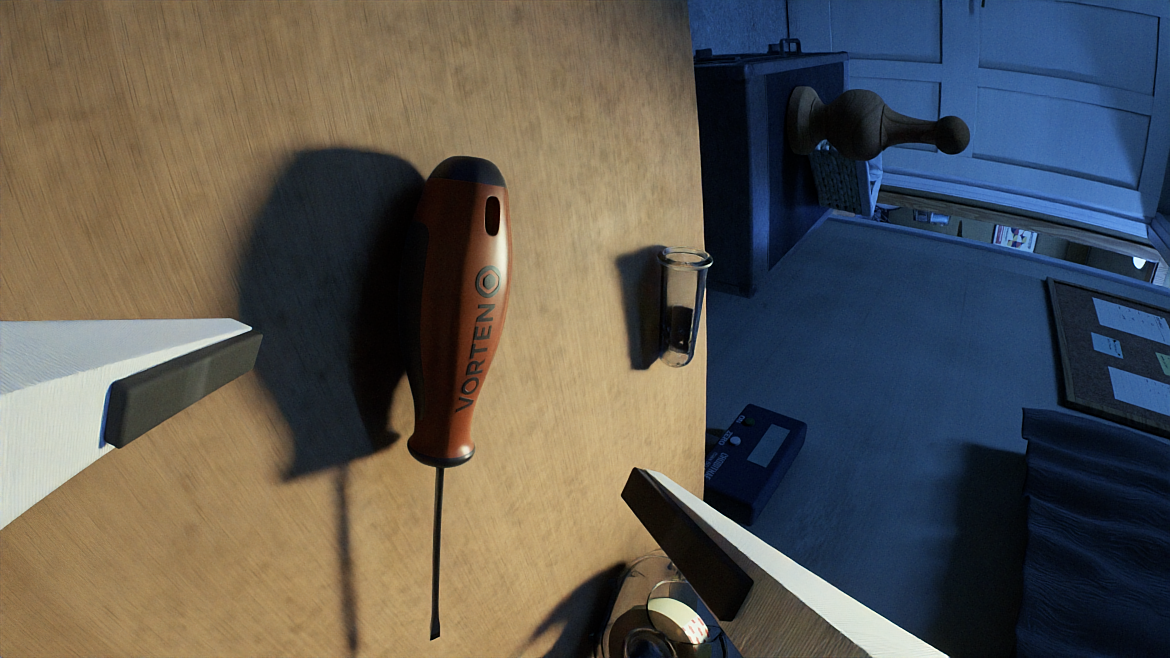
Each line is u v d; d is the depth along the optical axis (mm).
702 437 290
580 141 155
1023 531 513
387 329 120
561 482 192
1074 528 411
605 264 180
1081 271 1074
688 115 199
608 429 208
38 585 59
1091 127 1439
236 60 77
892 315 1063
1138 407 600
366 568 129
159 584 83
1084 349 783
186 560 88
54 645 61
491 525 167
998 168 1843
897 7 1844
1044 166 1680
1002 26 1545
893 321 1040
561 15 136
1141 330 775
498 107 129
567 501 199
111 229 67
